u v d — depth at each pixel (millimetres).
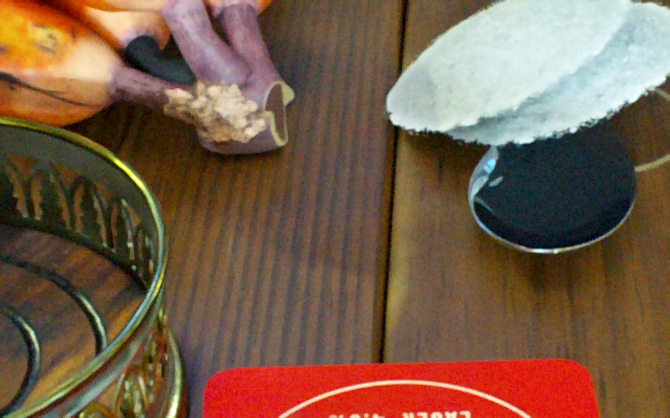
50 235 414
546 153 453
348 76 506
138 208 379
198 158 470
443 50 485
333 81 503
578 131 456
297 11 543
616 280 415
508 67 455
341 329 403
